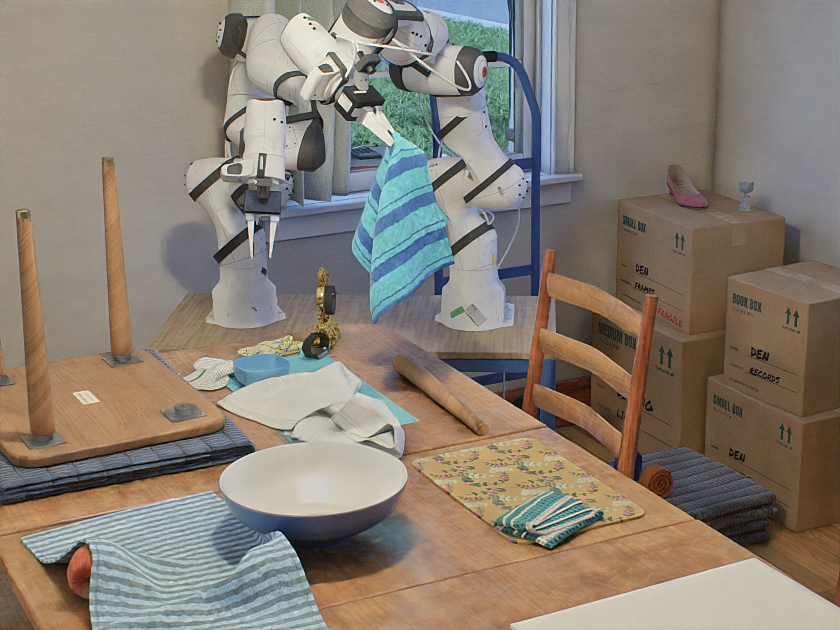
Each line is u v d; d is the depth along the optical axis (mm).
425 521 2474
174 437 2709
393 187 2865
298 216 4357
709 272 4428
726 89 4848
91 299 4171
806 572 3948
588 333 4916
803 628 2072
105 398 2864
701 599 2154
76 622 2175
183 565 2323
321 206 4349
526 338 3588
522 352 3493
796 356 4087
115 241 2985
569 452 2737
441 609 2191
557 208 4744
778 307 4116
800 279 4229
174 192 4195
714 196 4742
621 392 3082
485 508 2508
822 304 4041
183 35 4094
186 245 4249
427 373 3030
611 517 2468
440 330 3655
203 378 3108
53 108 3994
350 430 2829
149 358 3078
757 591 2174
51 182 4041
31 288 2578
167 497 2573
